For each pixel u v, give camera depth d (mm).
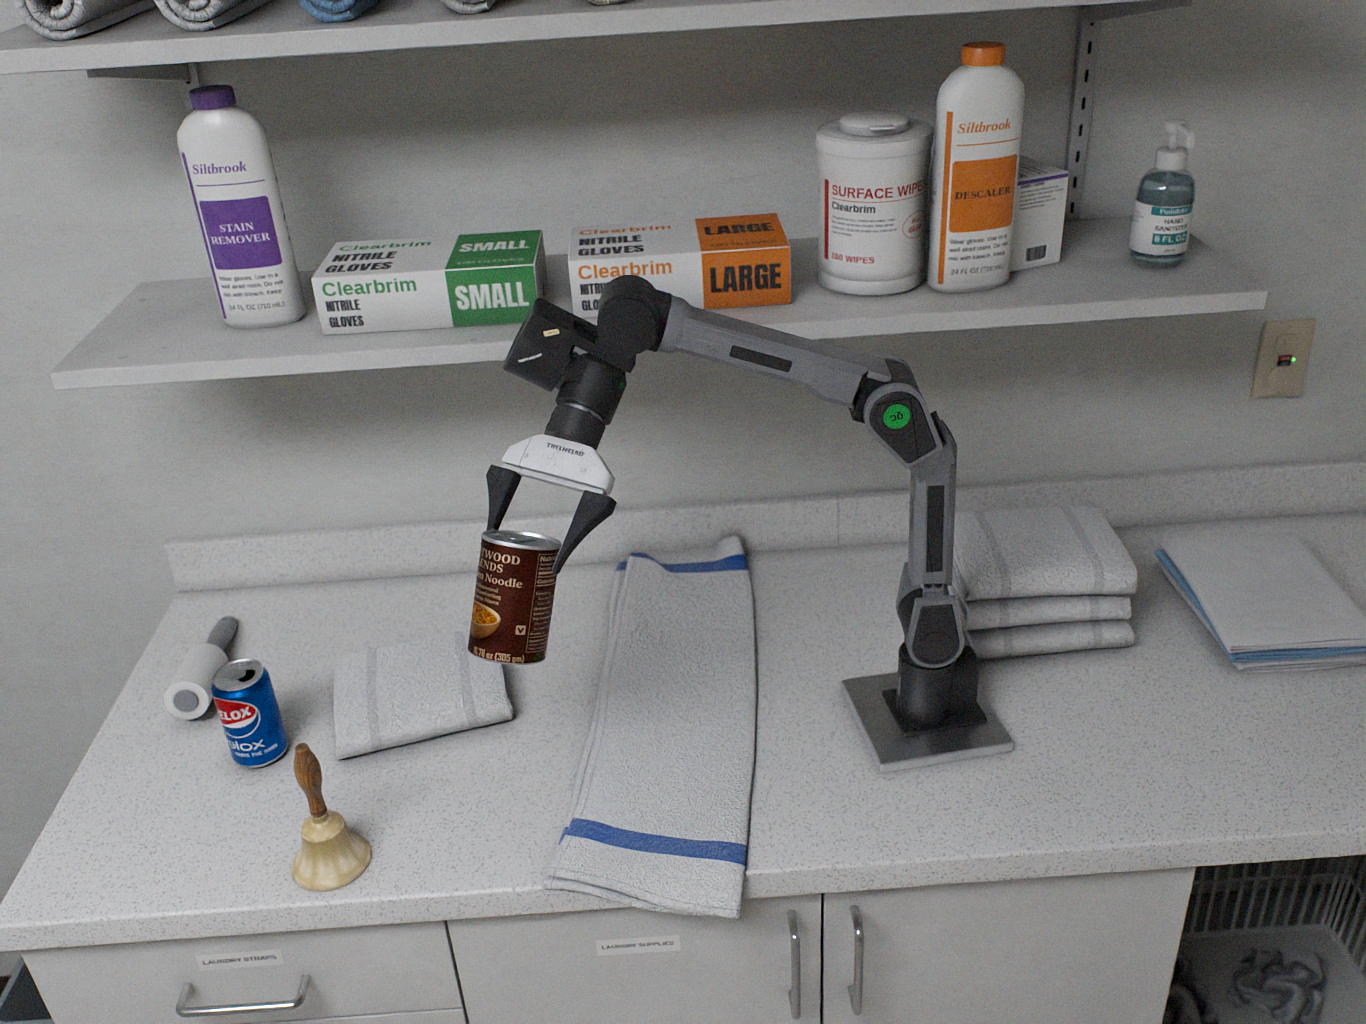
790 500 1717
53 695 1859
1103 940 1334
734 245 1311
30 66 1127
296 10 1250
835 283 1346
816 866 1231
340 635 1629
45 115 1435
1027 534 1527
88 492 1688
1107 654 1504
